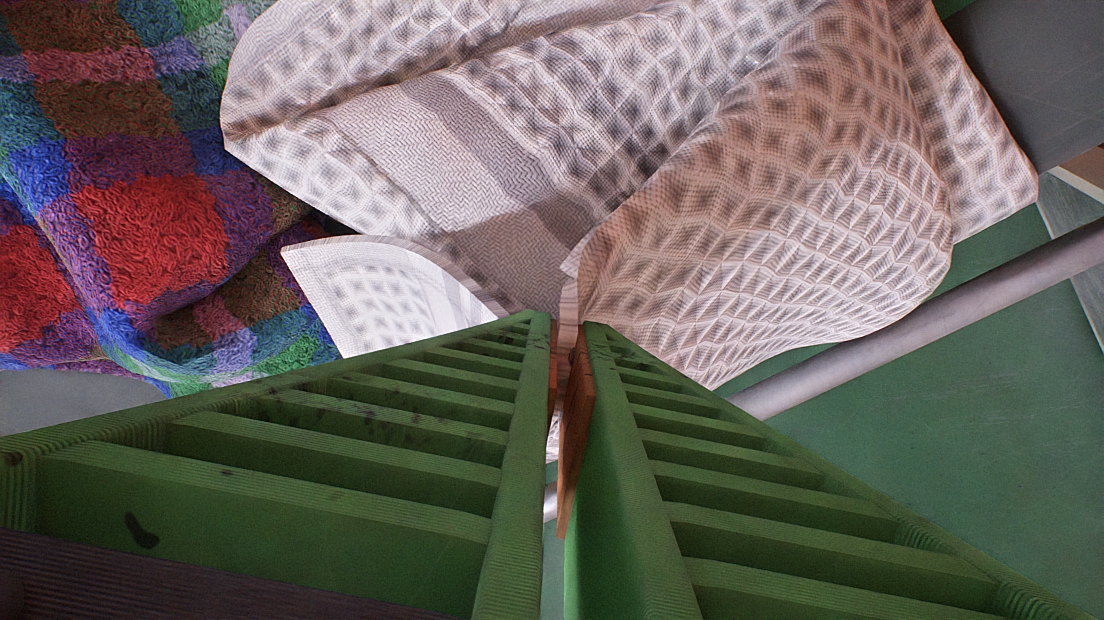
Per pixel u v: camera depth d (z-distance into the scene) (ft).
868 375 3.667
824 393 3.729
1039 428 3.694
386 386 0.230
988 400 3.660
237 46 0.649
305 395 0.207
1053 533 3.926
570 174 0.618
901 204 0.588
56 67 0.637
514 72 0.617
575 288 0.383
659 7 0.623
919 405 3.706
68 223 0.611
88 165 0.611
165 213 0.627
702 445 0.232
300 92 0.651
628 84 0.619
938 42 0.621
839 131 0.499
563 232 0.616
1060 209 2.962
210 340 0.668
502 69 0.619
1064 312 3.448
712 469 0.228
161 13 0.679
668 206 0.436
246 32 0.638
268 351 0.696
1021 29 0.649
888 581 0.173
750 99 0.485
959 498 3.896
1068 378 3.575
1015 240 3.339
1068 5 0.638
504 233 0.608
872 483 3.910
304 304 0.702
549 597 4.431
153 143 0.650
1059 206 2.954
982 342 3.544
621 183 0.635
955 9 0.641
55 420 0.920
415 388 0.233
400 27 0.643
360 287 0.683
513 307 0.621
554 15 0.667
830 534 0.181
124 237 0.612
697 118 0.652
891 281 0.661
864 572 0.173
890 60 0.542
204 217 0.644
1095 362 3.530
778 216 0.502
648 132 0.638
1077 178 2.644
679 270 0.471
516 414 0.224
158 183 0.633
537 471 0.183
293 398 0.203
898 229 0.604
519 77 0.616
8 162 0.613
